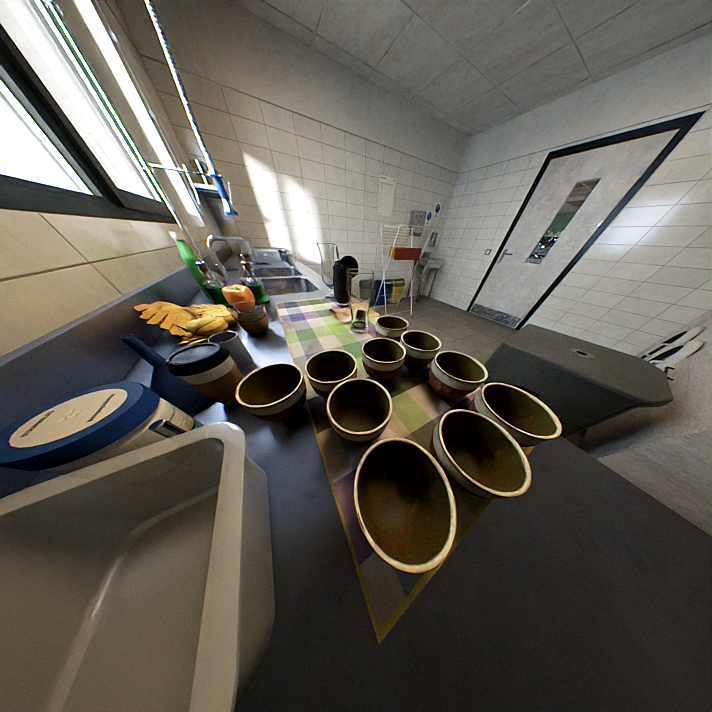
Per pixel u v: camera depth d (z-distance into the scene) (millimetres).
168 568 135
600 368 737
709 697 105
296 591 129
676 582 142
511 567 144
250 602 124
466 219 2782
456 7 1098
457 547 152
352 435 163
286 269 1348
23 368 194
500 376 982
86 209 506
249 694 99
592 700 103
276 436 226
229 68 1276
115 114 521
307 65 1430
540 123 1859
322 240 2299
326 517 164
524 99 1748
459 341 2228
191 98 1274
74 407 138
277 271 1326
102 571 132
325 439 225
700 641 121
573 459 221
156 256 539
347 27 1239
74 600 121
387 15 1159
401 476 182
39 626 113
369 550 147
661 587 139
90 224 355
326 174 1910
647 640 120
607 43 1237
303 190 1897
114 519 155
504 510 175
